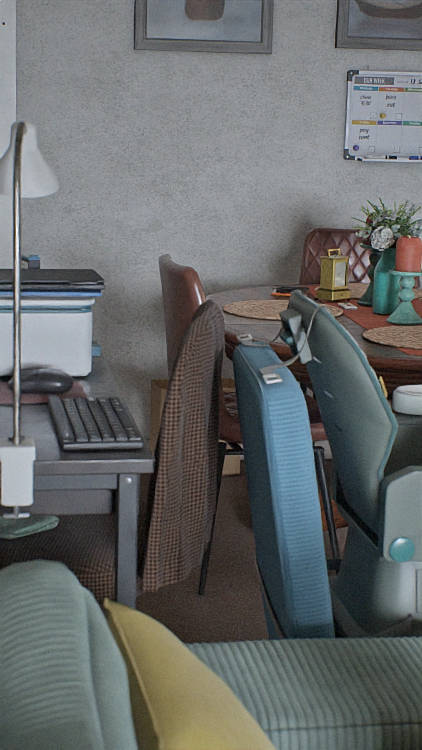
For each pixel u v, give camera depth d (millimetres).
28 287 2474
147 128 5064
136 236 5134
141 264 5157
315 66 5119
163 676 1456
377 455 2196
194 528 2370
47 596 1449
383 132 5199
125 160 5074
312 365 2287
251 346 2400
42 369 2418
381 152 5213
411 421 2496
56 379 2392
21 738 1223
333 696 1869
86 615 1514
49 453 2025
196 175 5126
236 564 4174
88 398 2312
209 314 2419
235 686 1875
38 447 2057
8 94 4140
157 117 5062
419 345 3566
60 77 4980
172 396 2249
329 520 3961
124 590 2058
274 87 5110
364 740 1804
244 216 5185
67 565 2374
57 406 2243
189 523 2358
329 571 4136
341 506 2489
